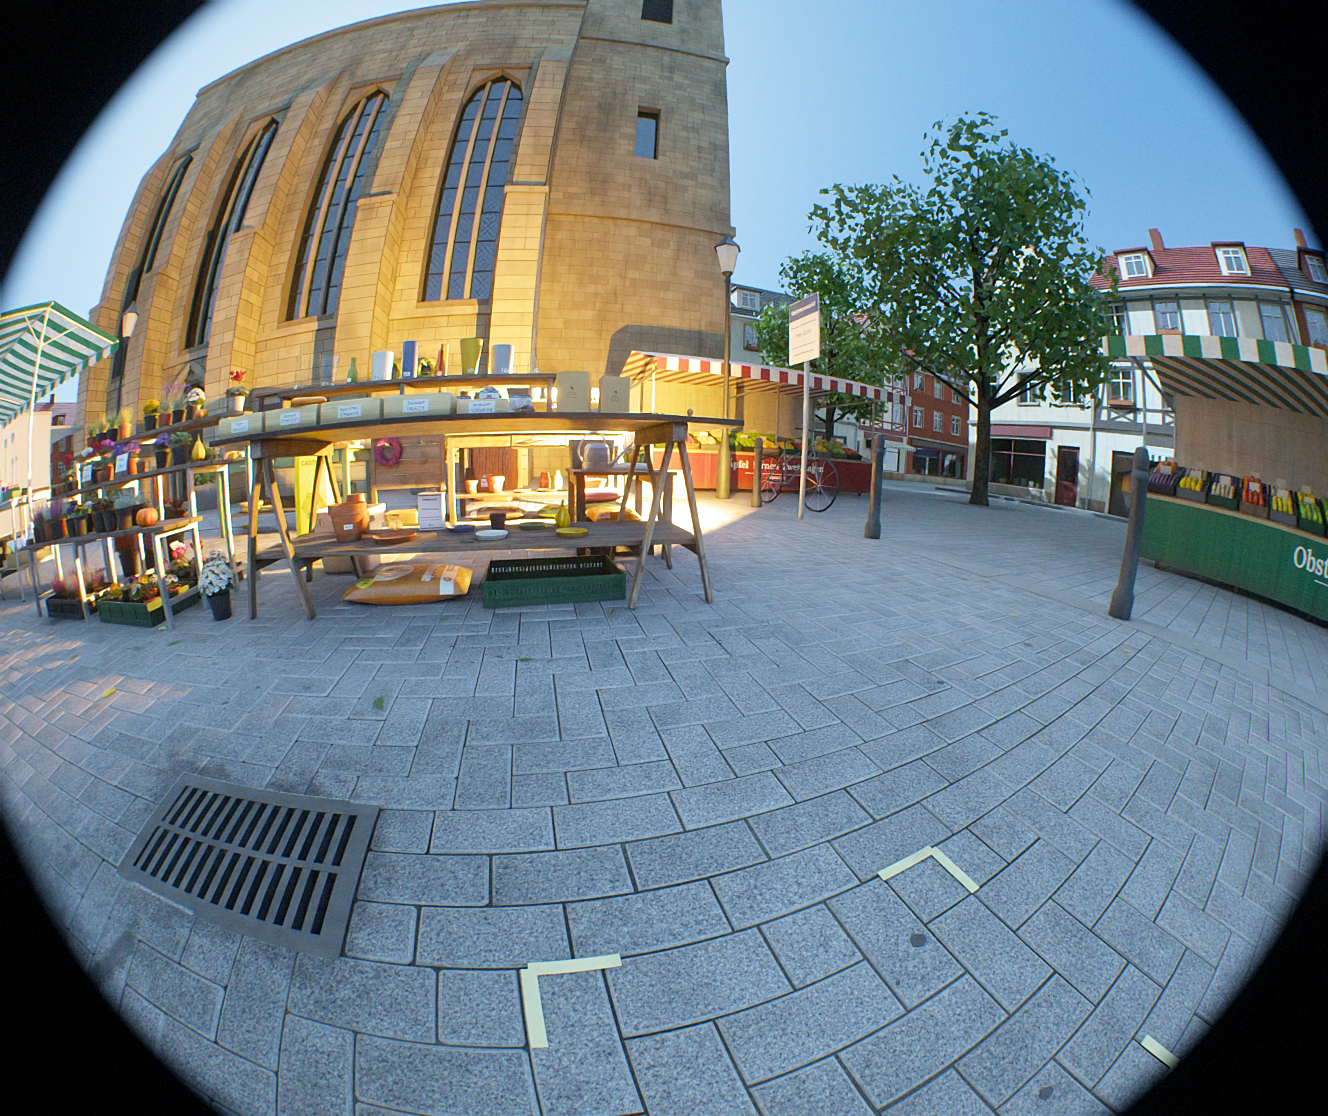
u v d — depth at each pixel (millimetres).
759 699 1105
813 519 4777
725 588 2103
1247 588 1507
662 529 2051
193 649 955
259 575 1823
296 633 1265
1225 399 2294
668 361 6476
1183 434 3179
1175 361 2661
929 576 2386
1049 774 658
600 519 2711
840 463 8752
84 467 836
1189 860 244
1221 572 1847
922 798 691
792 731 956
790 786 767
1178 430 3258
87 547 2196
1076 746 718
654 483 2304
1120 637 1292
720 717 1021
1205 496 2027
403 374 1769
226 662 949
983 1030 205
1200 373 2405
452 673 1155
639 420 1575
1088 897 328
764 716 1024
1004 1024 199
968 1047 190
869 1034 263
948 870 498
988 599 1922
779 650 1412
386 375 1764
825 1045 259
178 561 1496
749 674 1255
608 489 3558
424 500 1884
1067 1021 144
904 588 2133
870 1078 196
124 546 1442
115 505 828
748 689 1158
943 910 428
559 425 1806
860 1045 248
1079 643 1298
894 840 594
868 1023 277
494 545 1617
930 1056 199
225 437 1113
